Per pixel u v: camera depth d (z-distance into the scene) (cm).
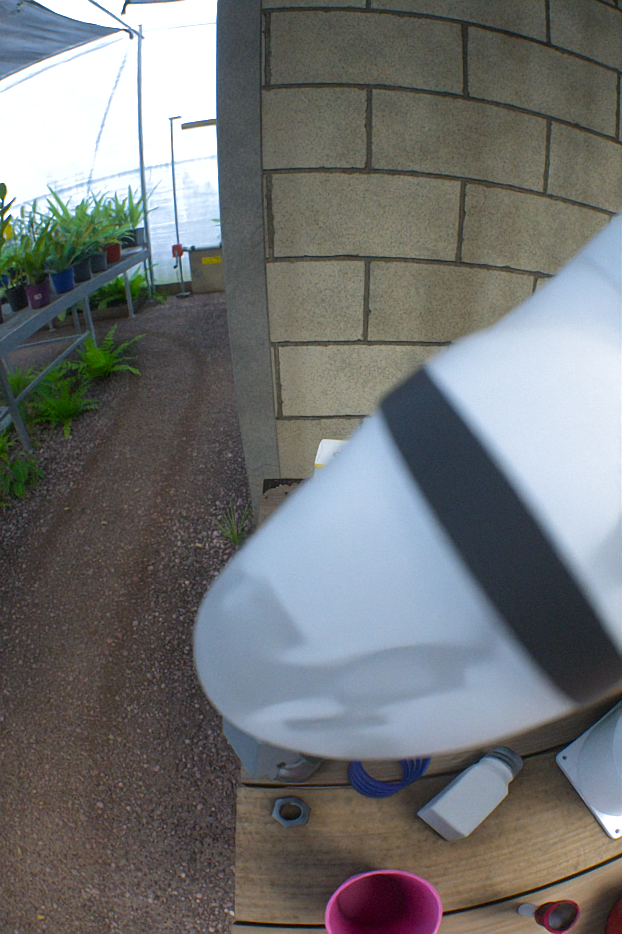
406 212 77.0
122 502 169.2
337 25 49.9
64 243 167.6
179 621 124.7
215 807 76.6
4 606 119.4
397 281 86.6
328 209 76.5
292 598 7.9
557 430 5.0
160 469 187.6
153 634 119.8
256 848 24.8
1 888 39.7
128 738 89.8
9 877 43.7
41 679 99.5
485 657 5.5
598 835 21.8
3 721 83.5
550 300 8.5
